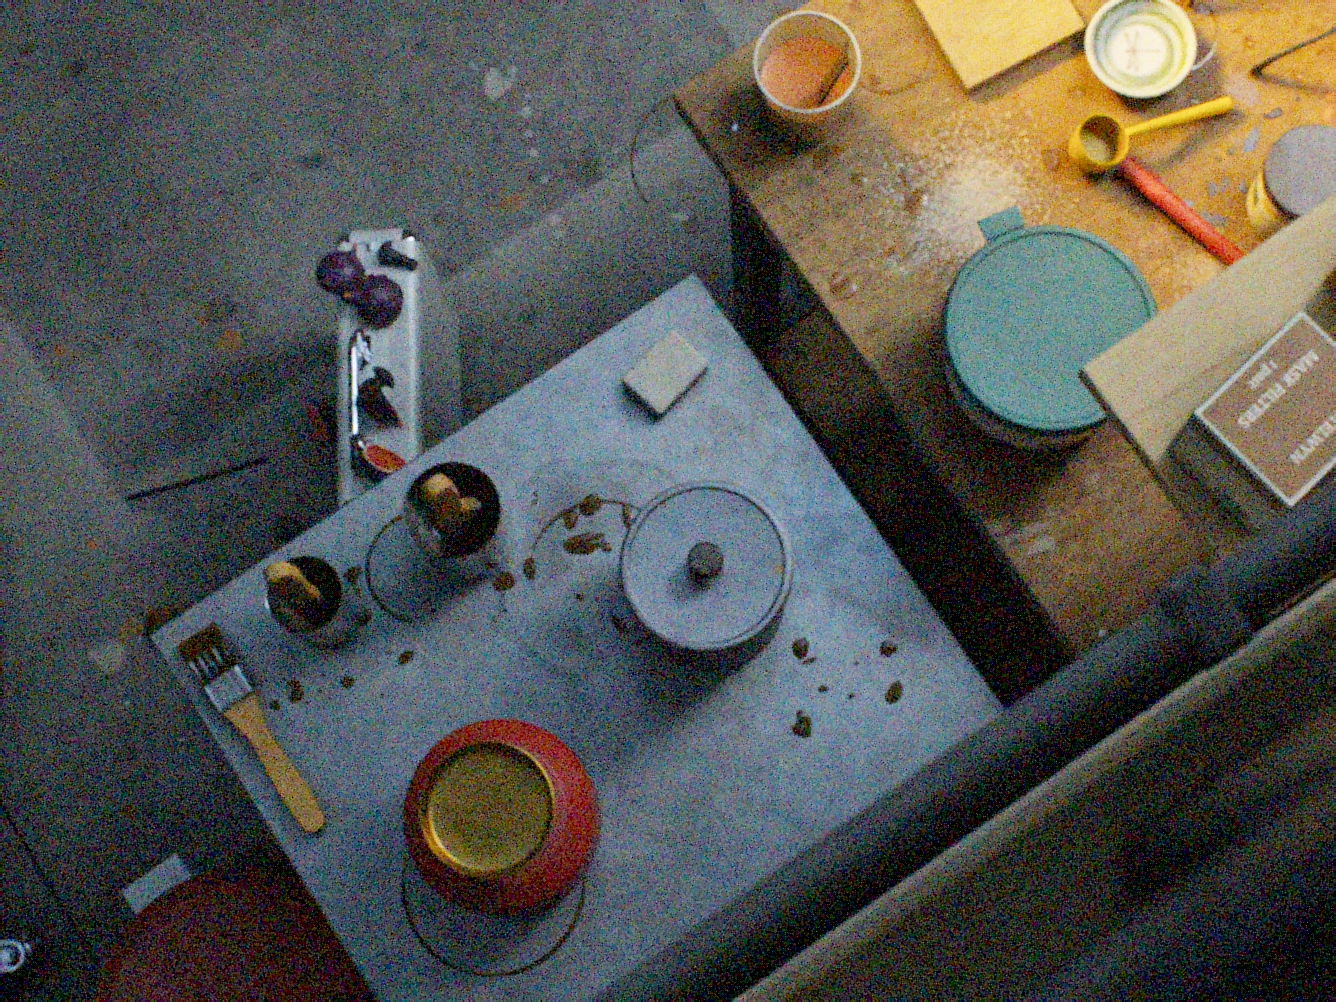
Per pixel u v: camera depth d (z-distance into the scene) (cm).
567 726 199.4
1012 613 258.4
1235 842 27.9
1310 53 199.1
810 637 200.2
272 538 286.1
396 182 295.3
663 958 63.0
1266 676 36.8
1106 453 192.4
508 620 201.6
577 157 295.0
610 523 203.0
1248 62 199.1
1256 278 153.7
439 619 201.8
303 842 198.2
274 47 299.9
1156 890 34.7
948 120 199.1
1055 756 63.7
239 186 296.0
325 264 250.4
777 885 63.0
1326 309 153.1
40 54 300.9
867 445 263.1
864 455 262.9
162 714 281.9
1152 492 191.5
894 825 63.0
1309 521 64.5
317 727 200.2
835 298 196.1
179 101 298.8
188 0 301.7
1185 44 198.0
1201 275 195.3
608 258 292.0
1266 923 16.4
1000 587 259.1
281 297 292.6
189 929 230.9
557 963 195.2
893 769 197.5
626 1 299.3
